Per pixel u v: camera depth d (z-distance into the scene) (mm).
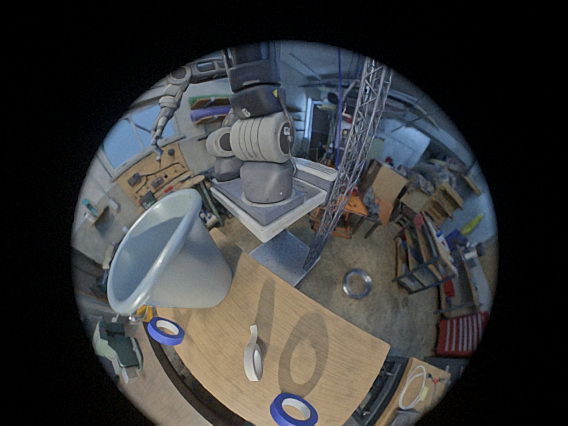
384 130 1596
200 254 165
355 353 221
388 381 177
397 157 2062
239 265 370
